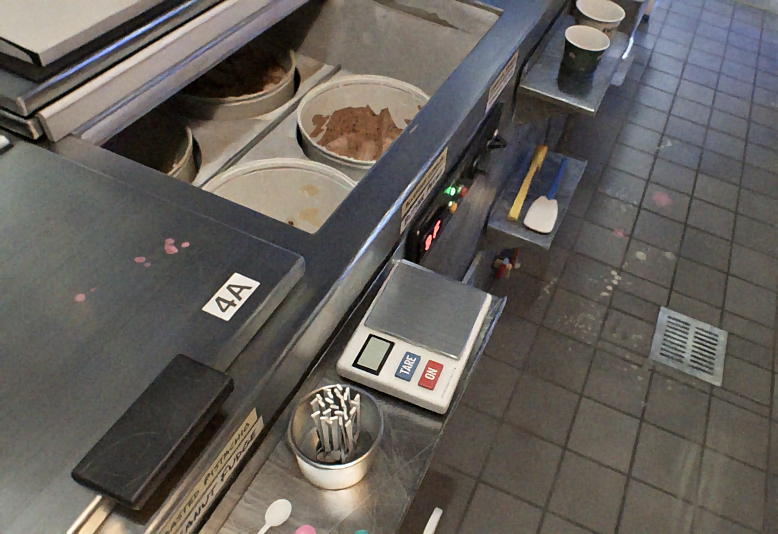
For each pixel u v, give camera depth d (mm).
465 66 856
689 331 1766
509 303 1734
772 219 2166
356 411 525
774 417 1618
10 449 407
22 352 453
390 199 658
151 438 415
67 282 498
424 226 771
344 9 1082
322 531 523
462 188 877
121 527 411
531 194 1349
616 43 1179
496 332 1661
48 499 391
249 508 526
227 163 943
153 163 1057
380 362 607
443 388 601
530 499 1374
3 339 457
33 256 509
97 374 450
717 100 2650
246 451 512
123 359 461
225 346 482
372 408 552
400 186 674
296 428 542
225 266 532
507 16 972
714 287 1901
